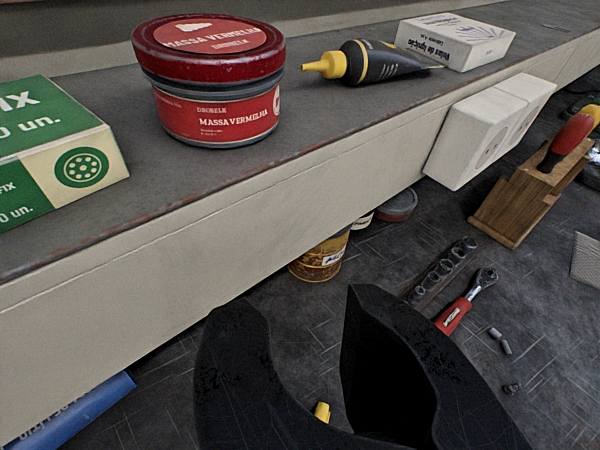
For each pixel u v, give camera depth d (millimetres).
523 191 525
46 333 142
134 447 331
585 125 443
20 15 198
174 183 157
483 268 524
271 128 190
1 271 115
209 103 158
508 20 494
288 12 321
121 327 174
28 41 208
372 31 382
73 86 219
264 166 174
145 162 167
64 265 129
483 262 554
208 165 169
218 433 72
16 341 134
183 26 172
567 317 489
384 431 122
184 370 388
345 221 300
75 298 141
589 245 604
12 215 126
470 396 83
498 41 318
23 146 120
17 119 132
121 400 360
